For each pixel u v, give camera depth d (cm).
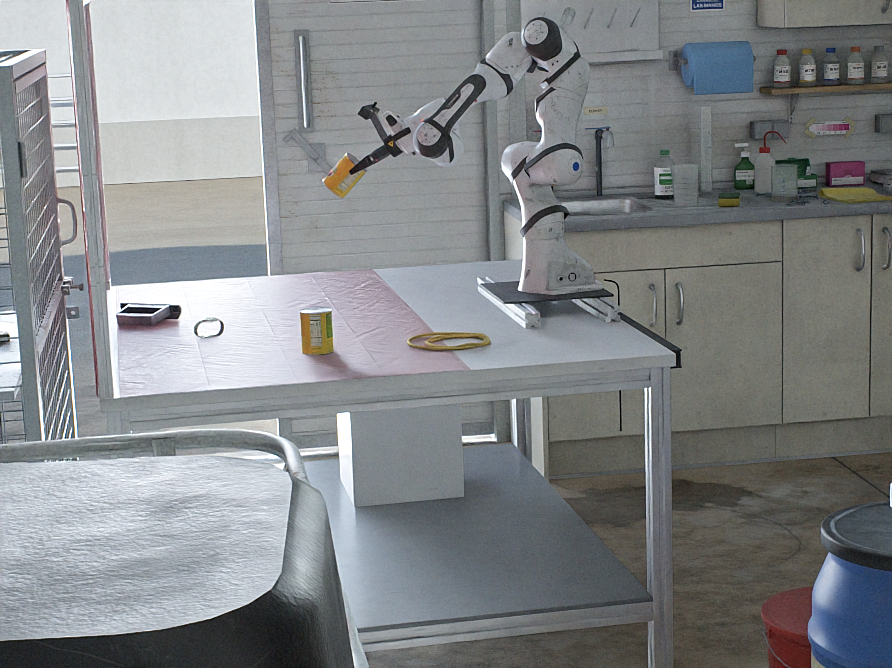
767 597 467.6
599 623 403.5
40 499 39.5
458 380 384.3
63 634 31.1
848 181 620.8
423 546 447.0
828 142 631.8
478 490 494.3
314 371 388.0
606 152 619.1
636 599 404.2
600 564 428.5
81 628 31.4
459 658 433.2
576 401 574.2
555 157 438.0
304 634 33.1
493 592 411.6
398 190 617.0
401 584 419.3
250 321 448.9
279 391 376.7
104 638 31.0
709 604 464.0
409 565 432.8
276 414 378.6
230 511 38.1
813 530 521.9
